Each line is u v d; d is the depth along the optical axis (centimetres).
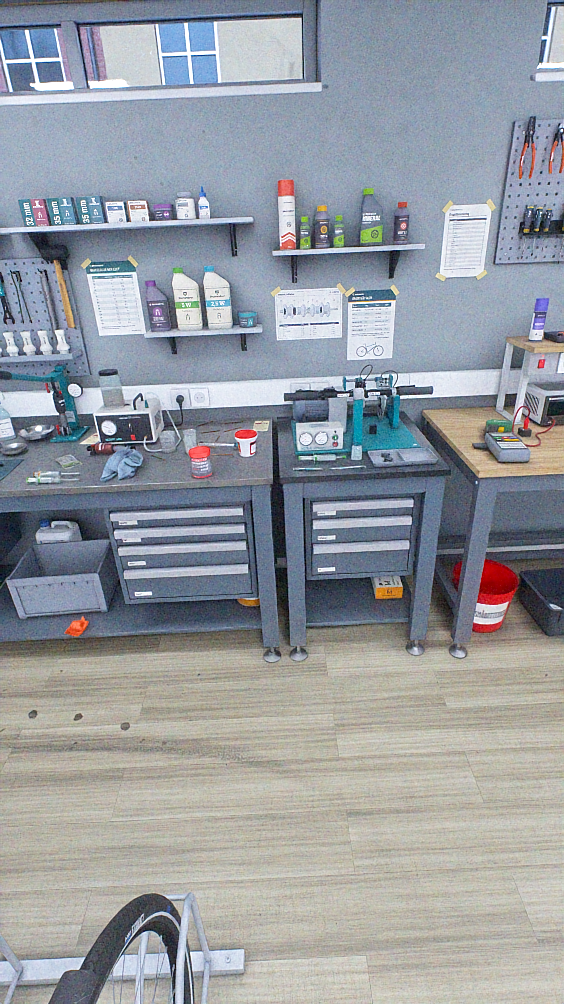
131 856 150.3
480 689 200.3
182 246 205.5
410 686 203.1
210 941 131.1
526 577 242.6
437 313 220.4
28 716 197.6
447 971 123.8
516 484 178.6
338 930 132.1
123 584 202.1
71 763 178.6
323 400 186.6
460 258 210.2
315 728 187.4
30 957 129.7
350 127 188.4
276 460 251.3
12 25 186.3
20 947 131.7
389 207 200.9
